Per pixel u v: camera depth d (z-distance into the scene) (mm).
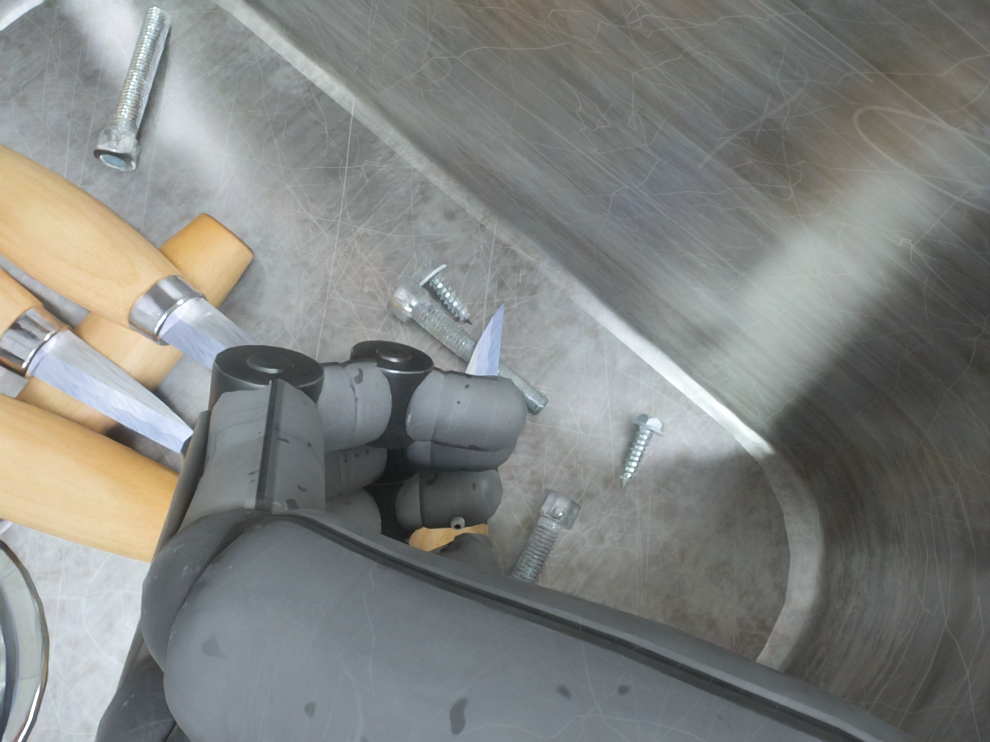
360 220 236
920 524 186
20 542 203
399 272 234
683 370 233
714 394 232
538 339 233
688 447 230
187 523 64
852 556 211
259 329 224
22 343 188
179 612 53
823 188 147
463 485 135
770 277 176
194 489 74
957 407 165
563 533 219
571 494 222
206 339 184
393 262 234
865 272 155
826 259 160
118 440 212
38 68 237
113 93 238
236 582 52
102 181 230
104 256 189
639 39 150
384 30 208
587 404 230
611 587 217
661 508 224
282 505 65
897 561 193
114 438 212
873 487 200
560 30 162
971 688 155
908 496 190
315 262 231
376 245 235
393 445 107
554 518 208
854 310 166
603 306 236
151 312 183
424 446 123
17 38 239
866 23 117
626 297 227
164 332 185
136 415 193
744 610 220
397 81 223
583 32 158
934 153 126
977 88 113
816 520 224
